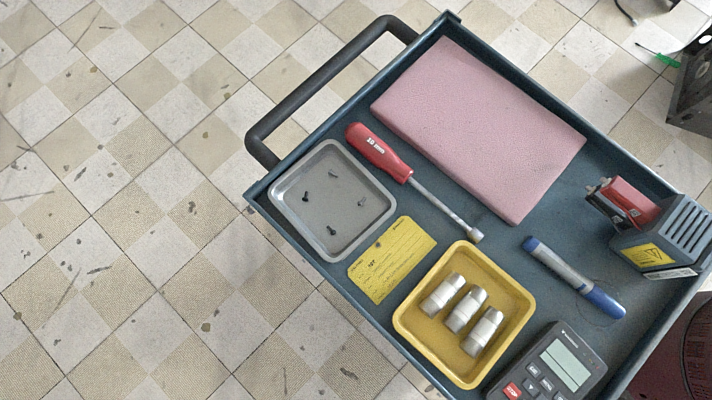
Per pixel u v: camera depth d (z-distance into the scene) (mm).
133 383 974
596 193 445
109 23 1243
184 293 1030
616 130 1143
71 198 1097
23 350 995
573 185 485
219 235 1068
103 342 999
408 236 468
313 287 1032
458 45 517
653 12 1247
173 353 992
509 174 470
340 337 1001
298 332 1004
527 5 1255
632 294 451
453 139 481
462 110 491
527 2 1258
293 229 472
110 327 1008
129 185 1105
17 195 1099
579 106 1163
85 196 1098
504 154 476
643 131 1142
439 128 485
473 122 487
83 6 1260
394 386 971
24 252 1059
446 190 484
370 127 506
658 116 1154
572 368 409
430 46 536
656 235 389
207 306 1021
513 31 1230
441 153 477
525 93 499
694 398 720
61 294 1030
